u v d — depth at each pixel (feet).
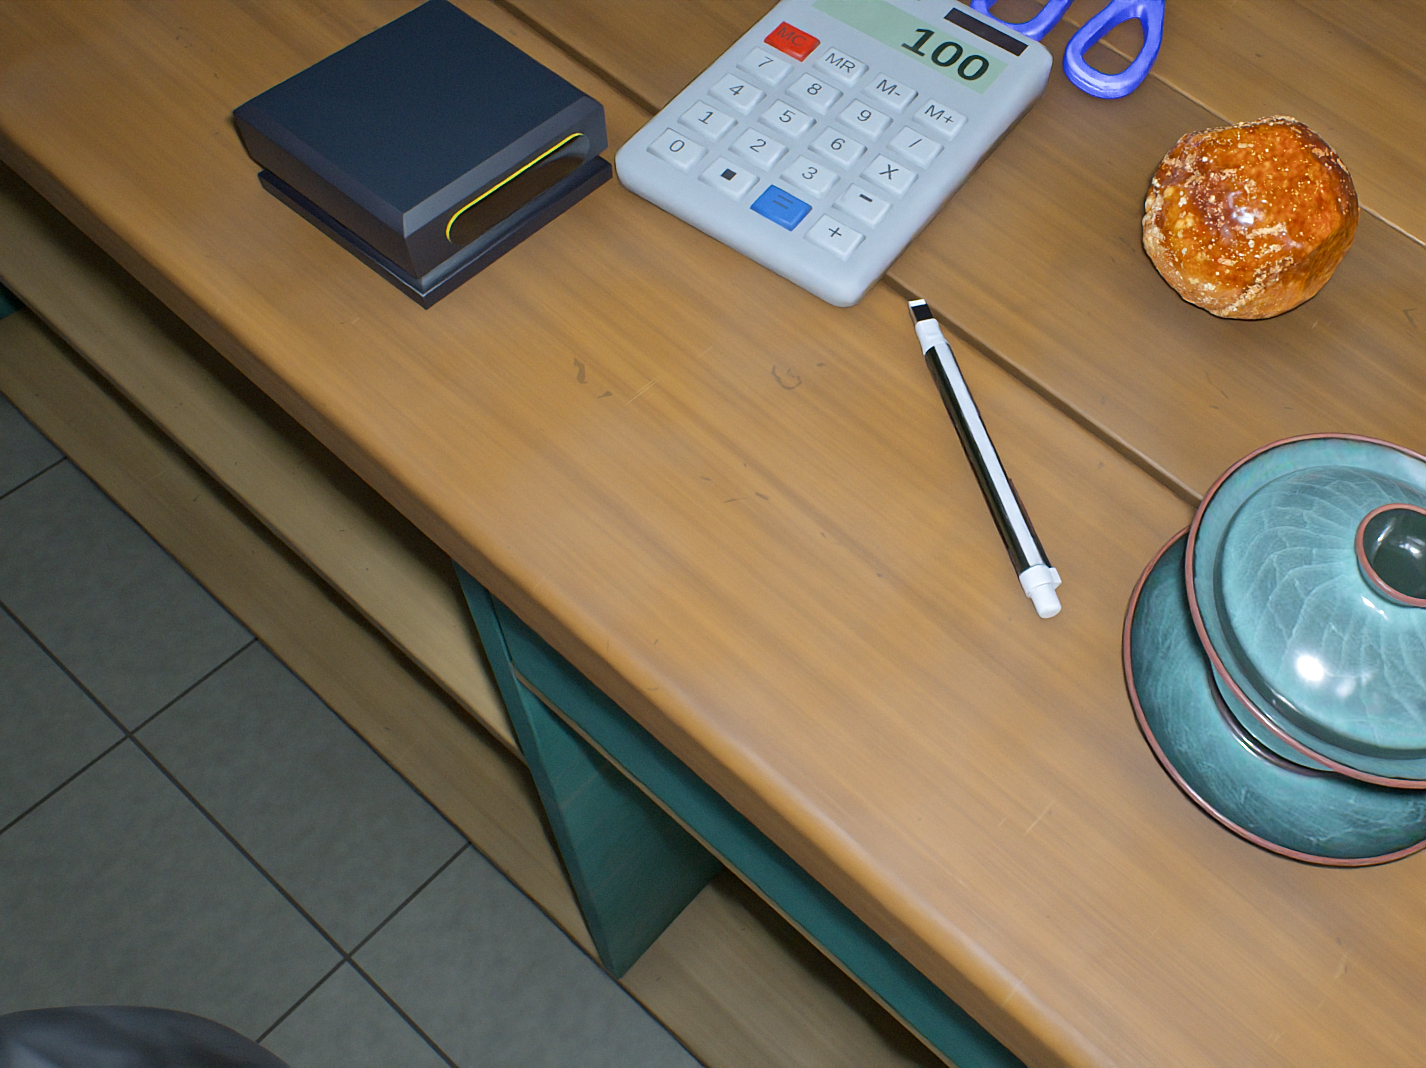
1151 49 1.748
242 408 2.718
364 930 3.739
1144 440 1.421
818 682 1.204
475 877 3.866
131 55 1.494
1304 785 1.189
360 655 3.819
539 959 3.771
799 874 1.492
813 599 1.250
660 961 3.489
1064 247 1.563
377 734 3.701
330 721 4.051
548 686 1.712
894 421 1.381
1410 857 1.202
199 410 2.699
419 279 1.349
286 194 1.389
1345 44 1.876
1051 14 1.760
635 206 1.489
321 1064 3.539
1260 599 1.072
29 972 3.549
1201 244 1.404
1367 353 1.547
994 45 1.653
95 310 2.792
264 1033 3.558
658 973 3.471
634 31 1.652
